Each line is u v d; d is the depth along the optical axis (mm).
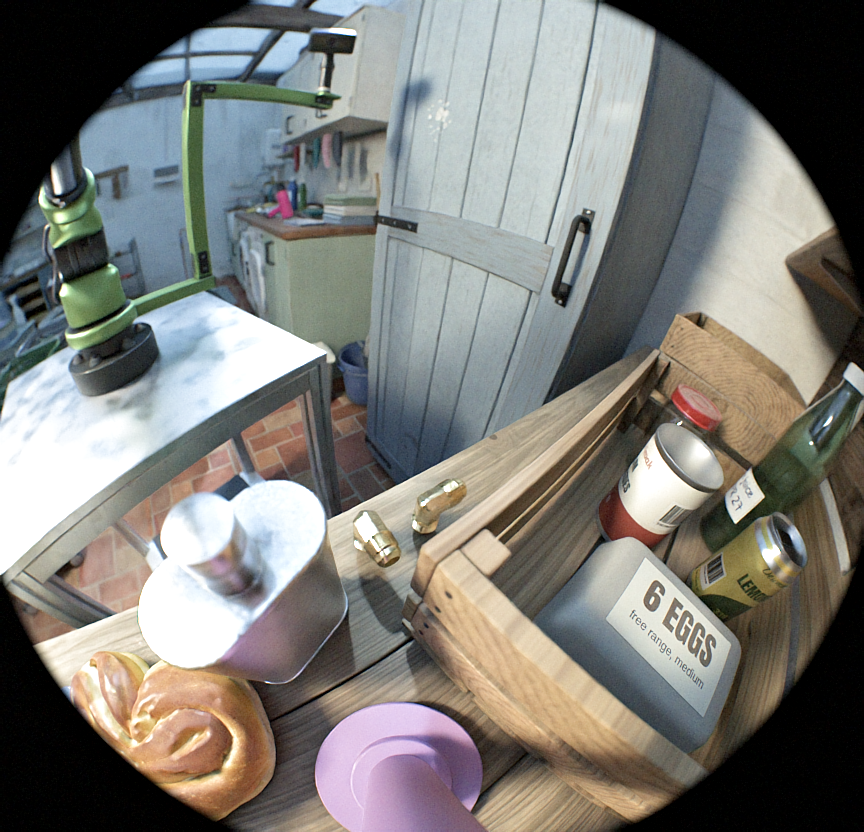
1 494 145
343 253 1403
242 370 400
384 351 1001
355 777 92
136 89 1057
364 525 201
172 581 81
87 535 203
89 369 284
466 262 600
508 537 211
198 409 328
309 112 1162
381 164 1343
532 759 118
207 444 337
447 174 543
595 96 258
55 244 170
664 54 157
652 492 202
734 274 491
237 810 65
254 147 2456
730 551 167
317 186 1970
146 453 263
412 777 70
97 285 261
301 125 1277
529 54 281
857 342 232
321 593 128
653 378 324
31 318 1454
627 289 534
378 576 215
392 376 1016
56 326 974
